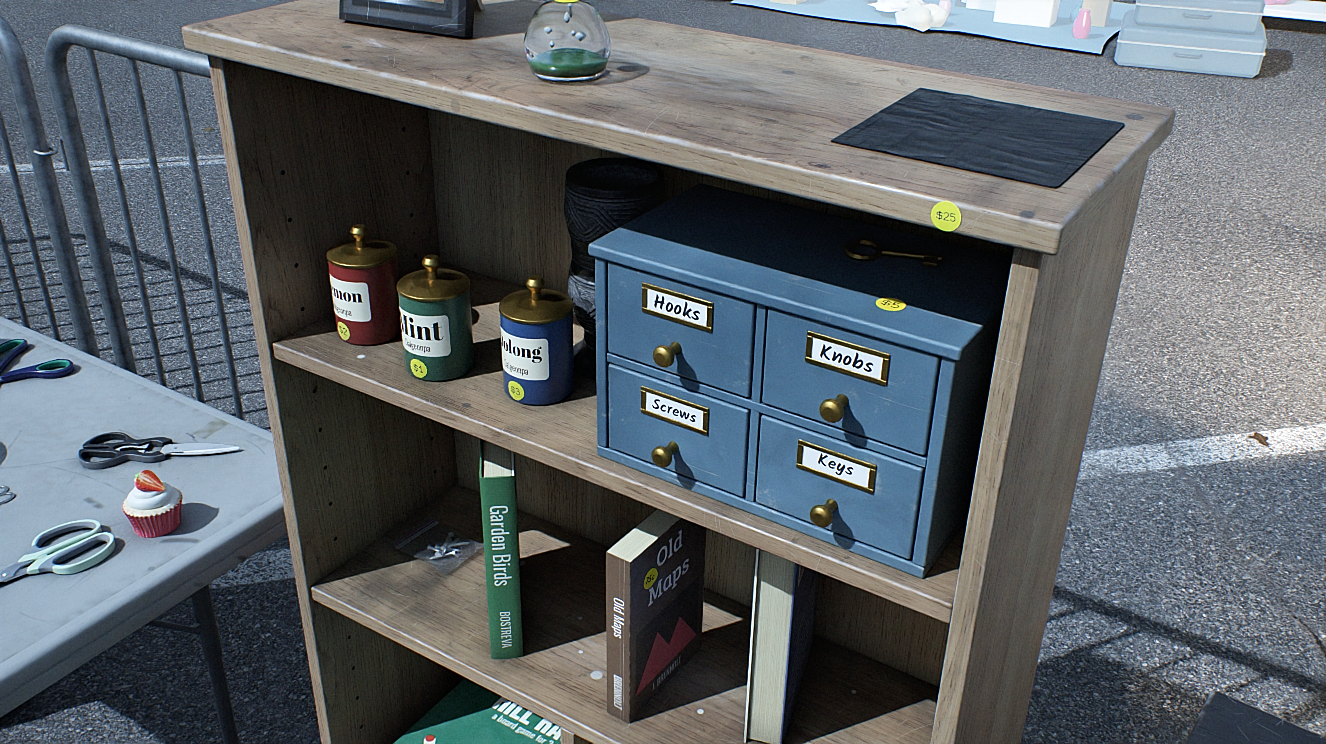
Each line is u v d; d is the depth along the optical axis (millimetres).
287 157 1212
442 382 1195
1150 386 3411
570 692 1276
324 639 1467
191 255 4069
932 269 952
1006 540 917
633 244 985
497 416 1141
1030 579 1053
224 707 2027
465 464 1582
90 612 1405
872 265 957
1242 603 2604
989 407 825
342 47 1055
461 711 1620
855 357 891
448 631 1354
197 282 3888
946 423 874
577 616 1379
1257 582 2667
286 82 1185
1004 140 863
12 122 5218
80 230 4231
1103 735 2266
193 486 1625
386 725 1625
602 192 1104
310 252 1273
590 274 1154
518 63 1023
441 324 1165
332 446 1383
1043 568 1095
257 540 1571
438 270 1197
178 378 3355
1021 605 1052
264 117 1175
